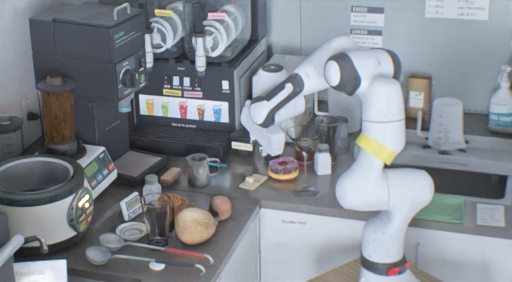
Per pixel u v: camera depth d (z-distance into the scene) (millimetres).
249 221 3167
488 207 3144
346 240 3244
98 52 3283
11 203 2940
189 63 3610
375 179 2686
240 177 3445
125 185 3439
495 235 3029
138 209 3223
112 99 3320
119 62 3289
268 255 3372
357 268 3012
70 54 3348
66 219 3000
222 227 3127
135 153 3577
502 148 3502
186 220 2992
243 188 3367
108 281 2926
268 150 3227
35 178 3199
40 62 3430
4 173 3139
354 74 2684
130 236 3091
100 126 3422
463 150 3420
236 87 3610
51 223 2974
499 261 3076
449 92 3842
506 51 3707
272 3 3975
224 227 3127
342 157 3545
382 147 2669
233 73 3587
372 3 3827
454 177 3582
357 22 3874
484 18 3689
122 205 3174
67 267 2963
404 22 3808
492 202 3174
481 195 3569
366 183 2687
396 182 2691
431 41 3796
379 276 2772
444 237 3114
